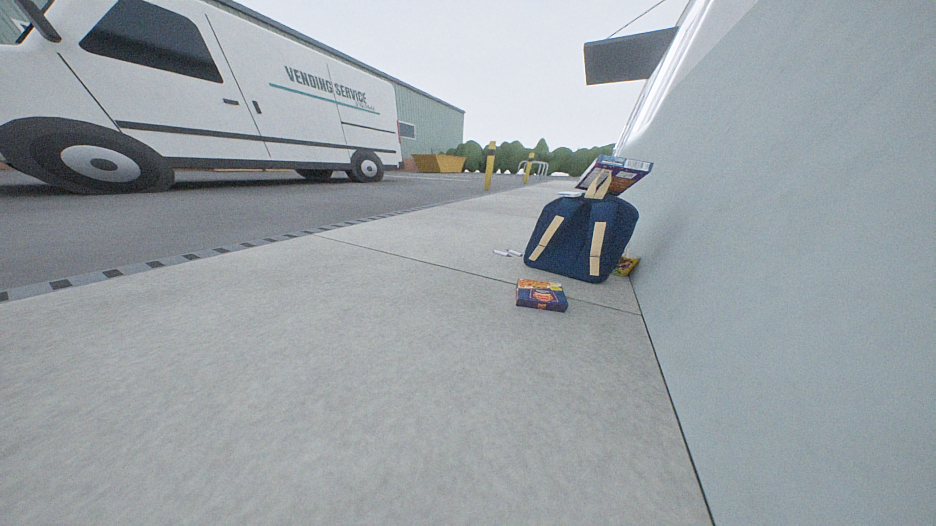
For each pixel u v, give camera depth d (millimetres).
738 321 307
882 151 227
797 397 214
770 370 245
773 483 205
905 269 181
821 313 222
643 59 3169
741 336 294
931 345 155
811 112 330
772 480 207
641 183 1200
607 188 581
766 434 225
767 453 218
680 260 513
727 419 268
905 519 139
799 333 233
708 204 495
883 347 175
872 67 271
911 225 187
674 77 1526
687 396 339
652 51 2954
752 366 265
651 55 3055
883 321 181
